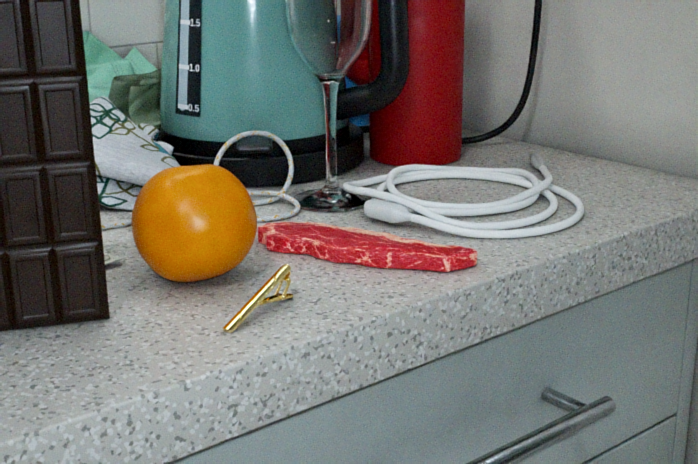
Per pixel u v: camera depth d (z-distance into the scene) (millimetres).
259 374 497
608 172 819
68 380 473
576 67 873
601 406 679
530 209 724
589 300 715
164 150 781
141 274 606
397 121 832
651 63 815
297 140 796
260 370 497
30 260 516
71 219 516
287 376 509
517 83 927
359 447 600
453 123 842
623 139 851
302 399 520
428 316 566
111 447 452
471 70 967
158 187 567
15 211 507
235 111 781
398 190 775
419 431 631
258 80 777
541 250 640
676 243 713
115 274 606
